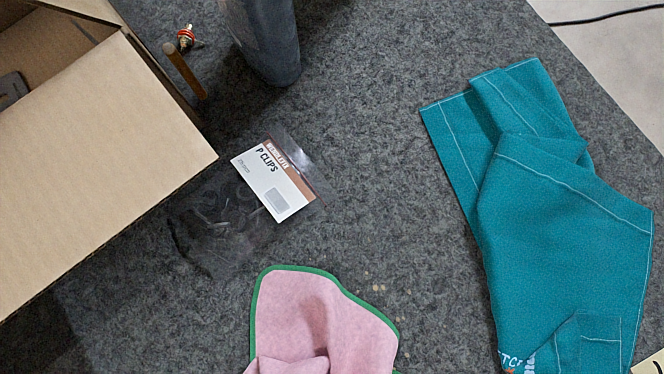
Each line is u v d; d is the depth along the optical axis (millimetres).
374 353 379
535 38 455
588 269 401
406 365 395
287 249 415
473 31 457
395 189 426
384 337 386
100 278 411
